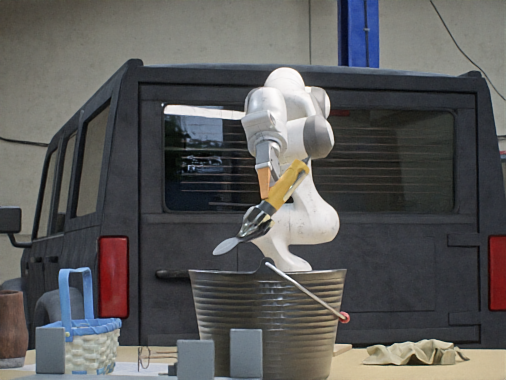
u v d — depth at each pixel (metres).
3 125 11.161
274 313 2.409
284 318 2.413
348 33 8.719
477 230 4.720
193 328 4.399
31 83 11.111
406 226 4.621
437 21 10.208
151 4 10.856
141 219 4.376
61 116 11.020
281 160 2.804
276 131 2.680
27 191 11.068
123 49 10.902
